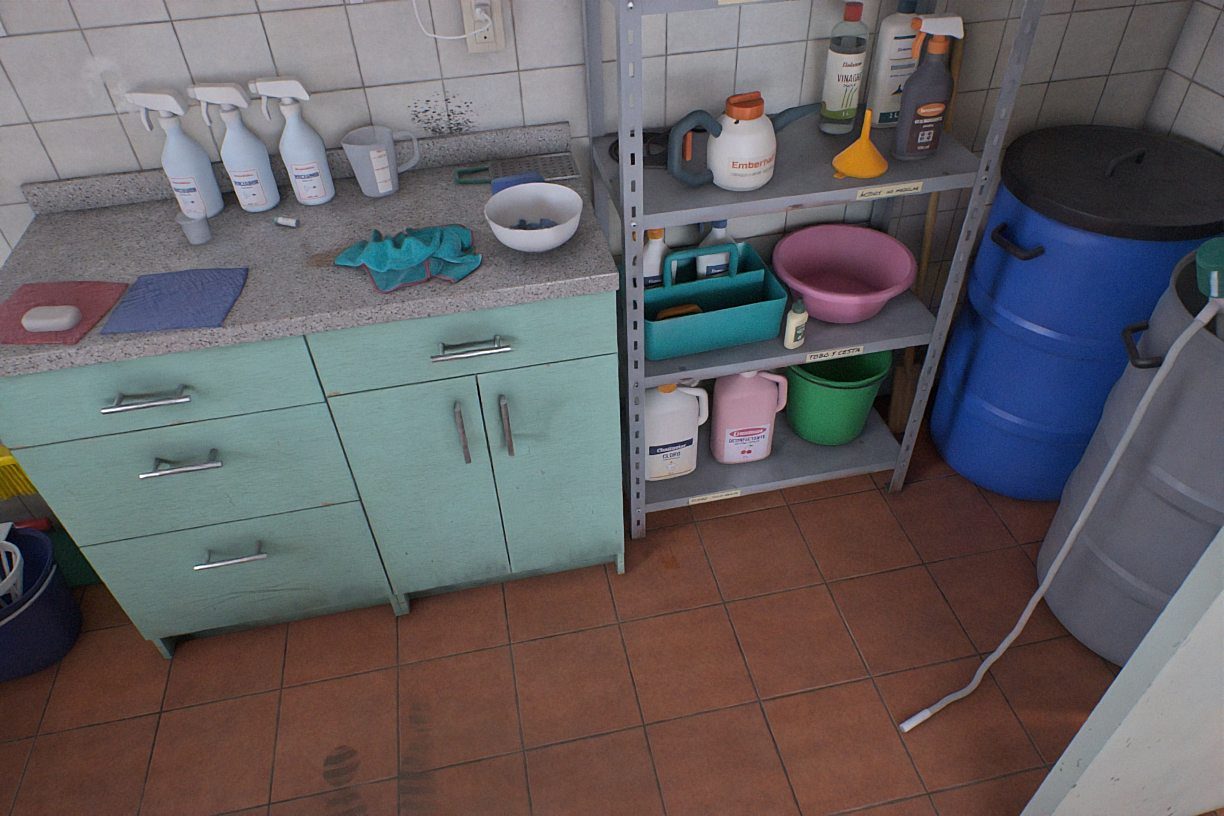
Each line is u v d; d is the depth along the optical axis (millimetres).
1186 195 1661
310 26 1508
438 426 1557
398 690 1787
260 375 1405
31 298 1384
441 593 1971
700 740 1681
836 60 1621
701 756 1656
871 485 2184
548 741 1690
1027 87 1882
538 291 1378
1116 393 1623
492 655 1843
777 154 1654
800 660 1808
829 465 2079
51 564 1769
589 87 1642
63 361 1287
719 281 1822
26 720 1764
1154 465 1498
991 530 2058
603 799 1600
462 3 1506
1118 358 1790
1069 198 1666
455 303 1361
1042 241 1723
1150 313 1721
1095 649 1784
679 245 1970
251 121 1594
